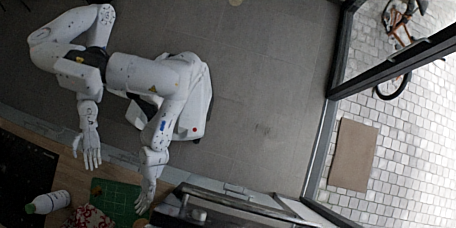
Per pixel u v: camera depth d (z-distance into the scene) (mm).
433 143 2020
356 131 2009
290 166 1995
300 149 2011
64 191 1055
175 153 2002
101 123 2026
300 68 2093
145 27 2130
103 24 860
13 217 1046
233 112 2044
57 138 1335
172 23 2135
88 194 1075
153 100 1014
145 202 966
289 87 2072
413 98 2072
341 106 2056
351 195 1965
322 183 1978
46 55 640
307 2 2171
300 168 1992
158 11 2150
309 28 2139
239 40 2119
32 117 1786
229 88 2067
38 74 2077
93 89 602
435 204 1947
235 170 1988
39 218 1049
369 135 2004
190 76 715
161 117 895
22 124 1312
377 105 2060
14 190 1063
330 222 1322
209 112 1920
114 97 2054
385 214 1943
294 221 784
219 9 2154
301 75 2085
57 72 571
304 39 2125
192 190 799
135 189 1078
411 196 1960
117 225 1057
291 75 2085
